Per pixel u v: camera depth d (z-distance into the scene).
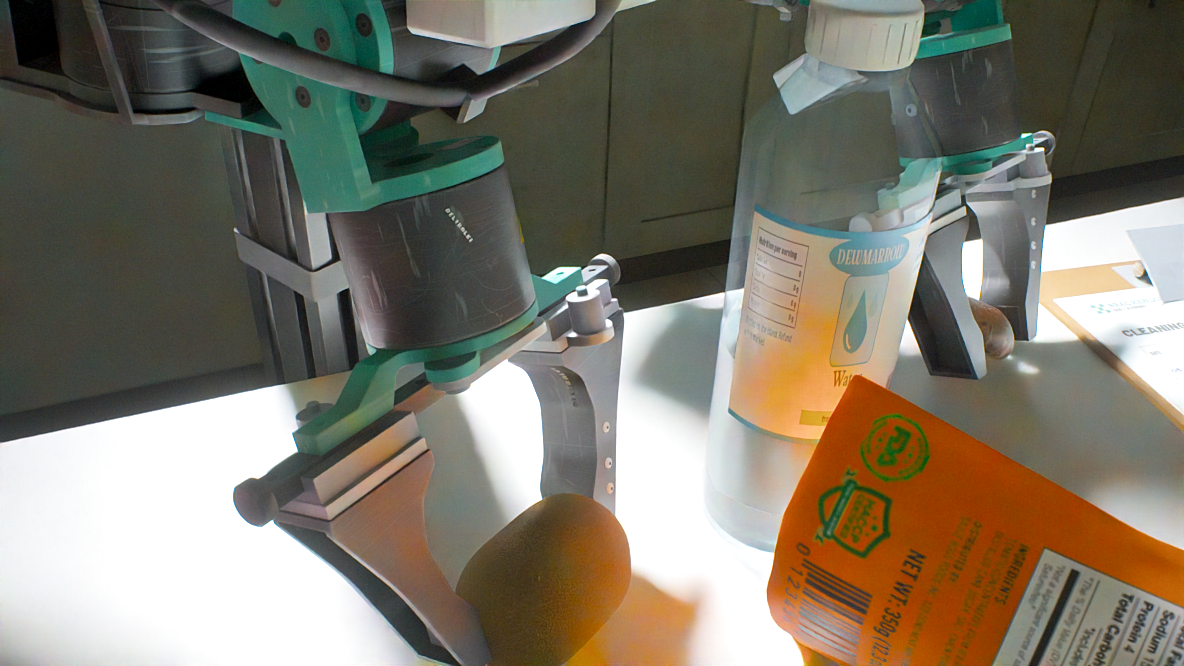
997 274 0.508
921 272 0.464
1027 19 1.918
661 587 0.378
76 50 0.292
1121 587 0.254
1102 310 0.540
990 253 0.510
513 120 1.605
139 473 0.422
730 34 1.683
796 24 1.713
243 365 1.640
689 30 1.648
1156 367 0.497
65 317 1.476
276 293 0.489
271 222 0.462
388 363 0.290
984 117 0.437
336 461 0.270
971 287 0.565
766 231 0.316
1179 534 0.406
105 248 1.444
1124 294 0.555
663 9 1.609
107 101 0.297
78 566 0.378
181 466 0.426
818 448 0.294
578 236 1.777
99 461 0.427
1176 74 2.172
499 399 0.470
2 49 0.304
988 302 0.509
